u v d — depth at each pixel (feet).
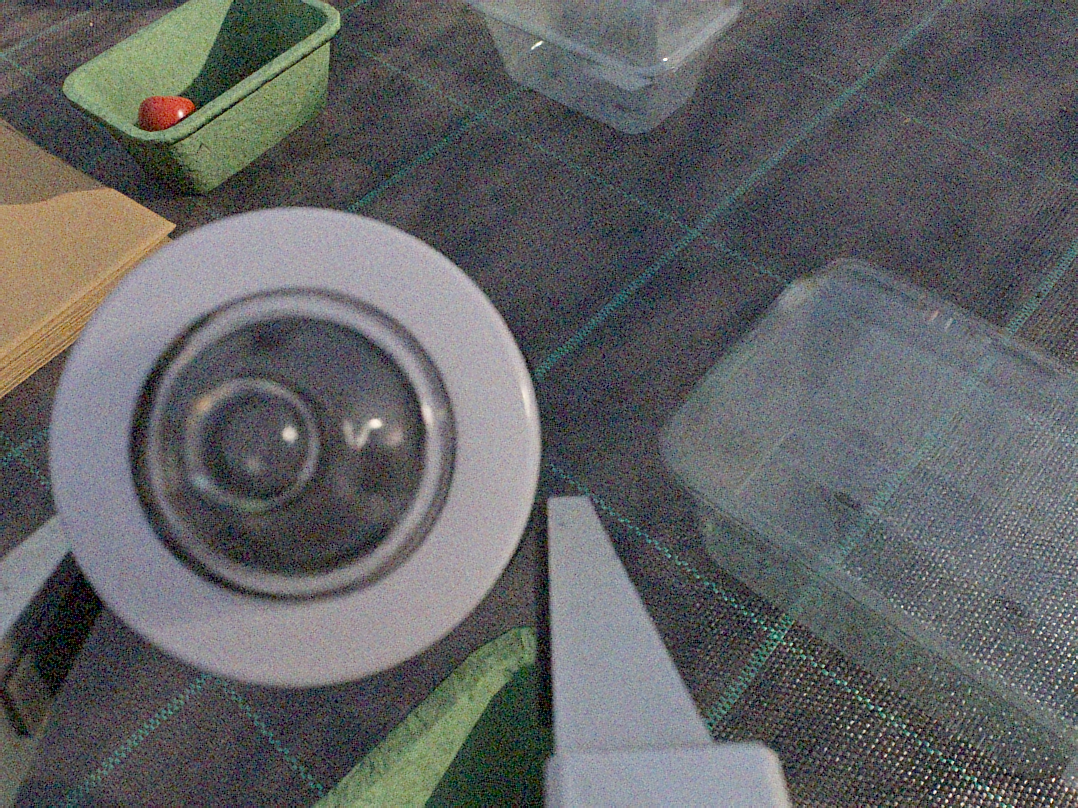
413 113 1.774
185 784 1.059
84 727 1.103
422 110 1.778
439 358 0.354
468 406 0.354
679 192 1.603
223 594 0.338
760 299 1.448
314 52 1.666
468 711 0.636
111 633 1.173
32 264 1.505
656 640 0.337
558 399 1.356
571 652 0.332
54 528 0.416
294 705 1.108
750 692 1.088
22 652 0.356
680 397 1.346
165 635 0.336
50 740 1.095
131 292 0.342
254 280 0.346
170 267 0.344
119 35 1.998
